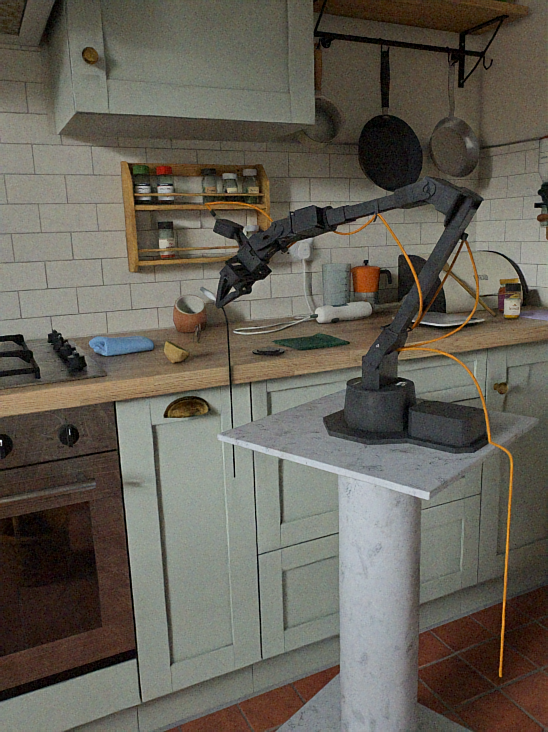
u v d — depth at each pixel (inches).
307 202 77.89
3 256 63.67
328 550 60.89
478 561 70.93
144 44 54.39
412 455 39.09
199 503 54.00
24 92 61.82
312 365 54.39
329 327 69.67
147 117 56.09
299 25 60.02
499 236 87.01
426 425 40.74
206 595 56.00
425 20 78.08
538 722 58.96
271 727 59.27
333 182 79.00
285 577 59.55
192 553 54.59
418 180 84.73
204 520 54.52
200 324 68.82
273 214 76.13
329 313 71.82
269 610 59.03
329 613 62.82
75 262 66.89
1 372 46.07
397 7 73.19
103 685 52.74
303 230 43.41
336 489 60.35
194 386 49.81
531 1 78.03
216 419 53.25
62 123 59.83
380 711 46.90
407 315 41.55
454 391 64.46
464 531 68.93
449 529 68.27
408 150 79.38
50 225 65.11
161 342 63.25
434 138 81.37
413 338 61.05
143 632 53.51
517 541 73.72
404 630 45.78
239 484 55.07
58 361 53.83
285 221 45.08
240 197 73.85
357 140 79.79
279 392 55.53
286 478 57.54
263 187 72.46
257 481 55.84
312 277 80.16
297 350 56.72
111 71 53.60
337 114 72.96
